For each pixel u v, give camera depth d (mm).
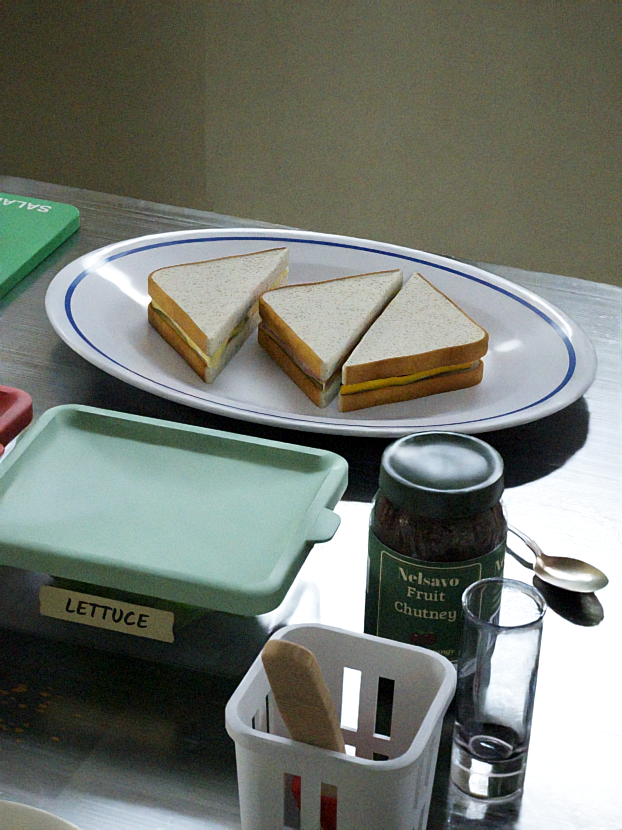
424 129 2710
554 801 909
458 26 2619
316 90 2741
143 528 992
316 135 2776
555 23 2568
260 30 2728
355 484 1148
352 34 2680
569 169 2661
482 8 2595
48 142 2972
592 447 1193
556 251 2728
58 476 1033
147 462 1048
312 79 2735
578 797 912
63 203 1492
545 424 1216
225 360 1251
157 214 1479
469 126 2684
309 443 1188
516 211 2720
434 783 918
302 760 771
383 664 836
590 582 1056
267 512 1008
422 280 1299
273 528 995
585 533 1109
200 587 937
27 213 1445
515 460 1177
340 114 2746
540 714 965
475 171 2713
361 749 861
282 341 1252
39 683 976
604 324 1339
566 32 2569
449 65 2651
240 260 1320
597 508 1133
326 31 2692
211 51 2771
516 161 2684
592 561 1084
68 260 1404
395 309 1261
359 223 2820
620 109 2593
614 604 1049
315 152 2790
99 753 930
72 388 1240
